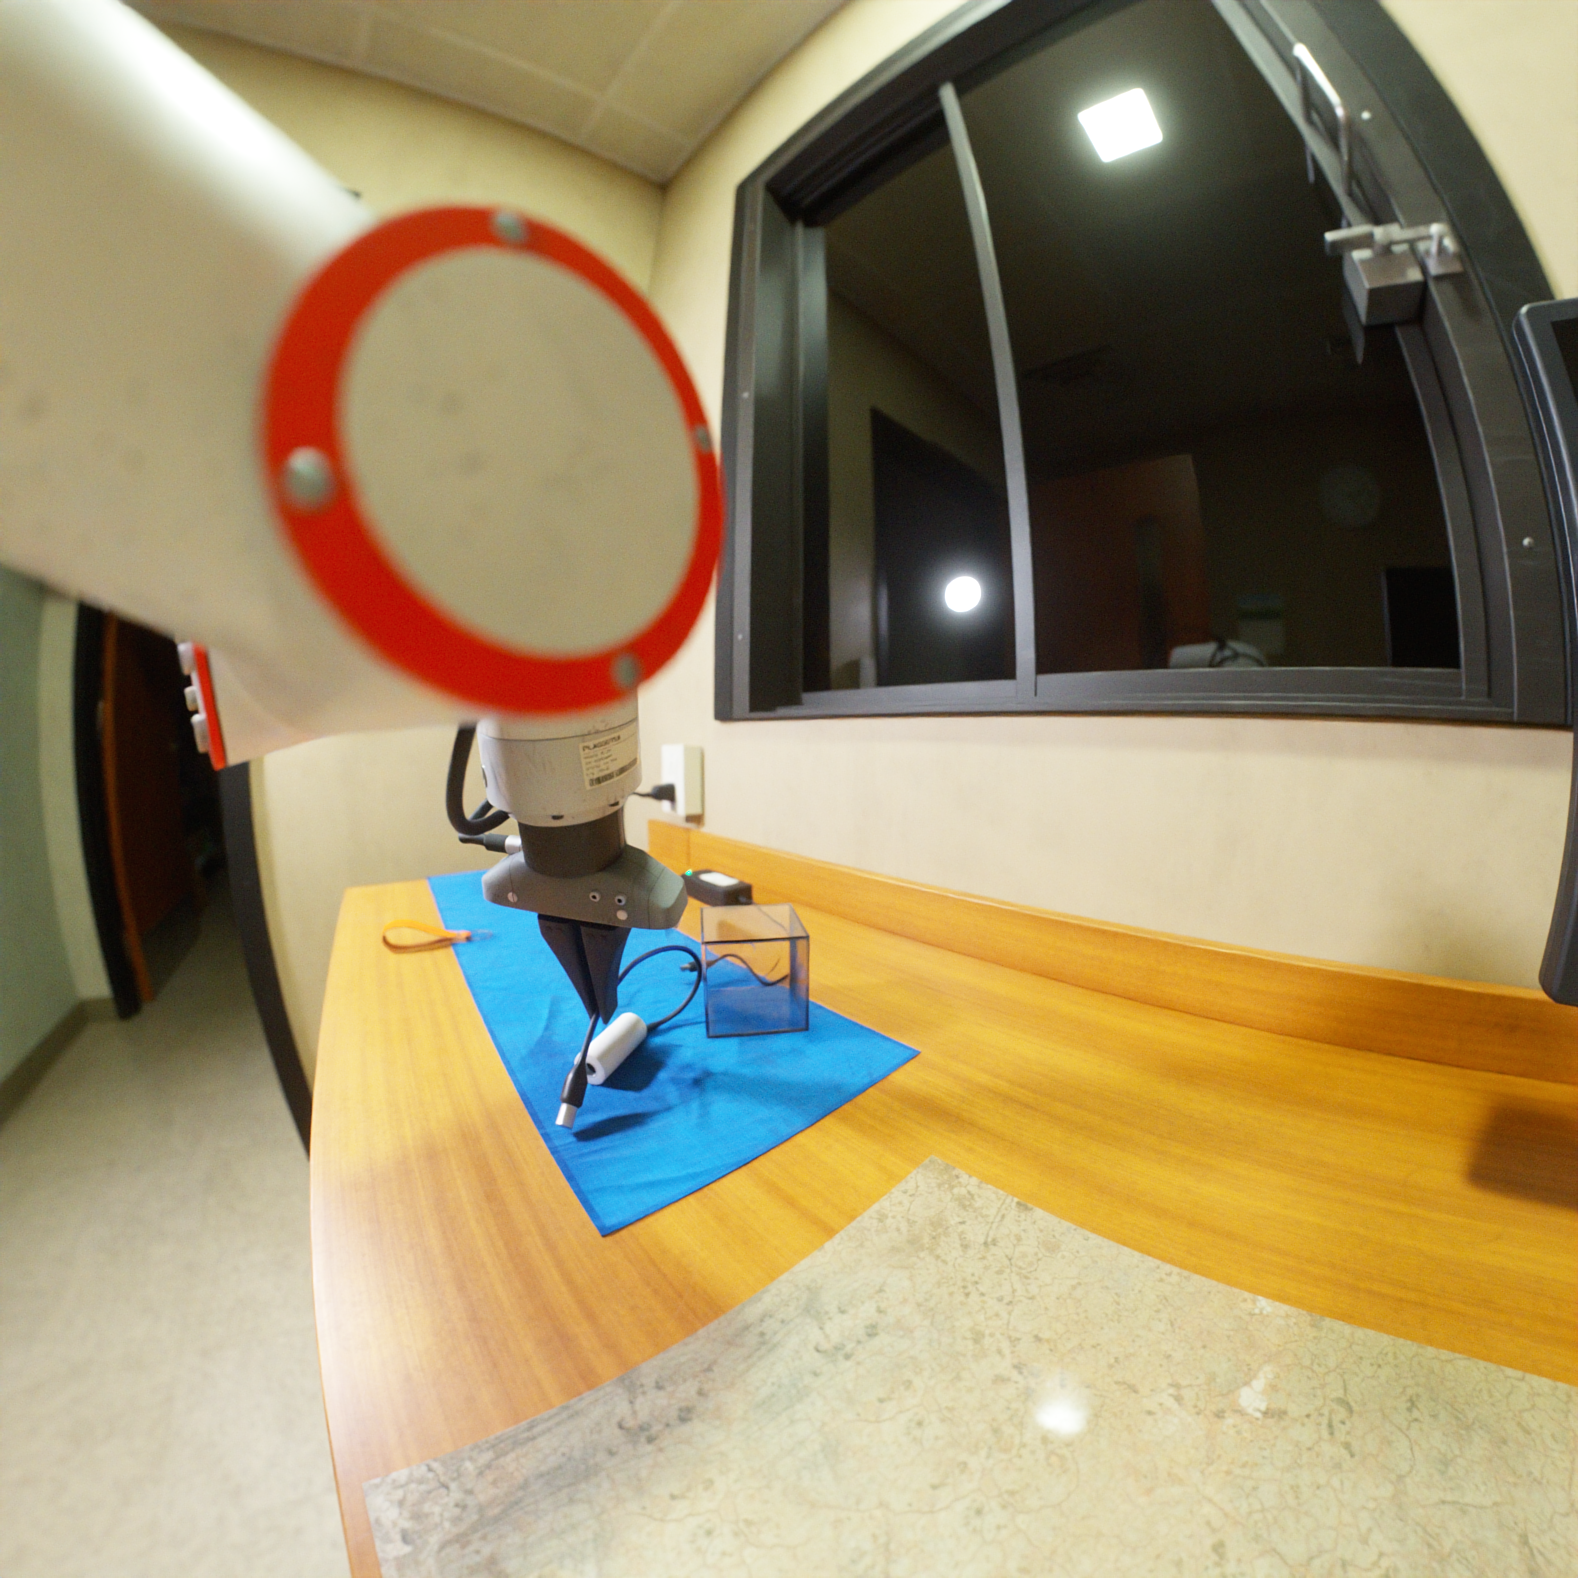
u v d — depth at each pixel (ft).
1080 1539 0.172
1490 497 0.533
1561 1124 0.319
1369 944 0.840
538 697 0.215
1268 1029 0.971
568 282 0.193
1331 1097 0.687
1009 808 1.603
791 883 2.287
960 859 1.744
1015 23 1.014
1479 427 0.501
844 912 2.062
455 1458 0.235
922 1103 0.931
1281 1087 0.768
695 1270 0.553
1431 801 0.736
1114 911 1.357
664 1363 0.406
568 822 0.748
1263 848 1.053
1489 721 0.625
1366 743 0.853
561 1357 0.393
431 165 1.999
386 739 2.632
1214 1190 0.578
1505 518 0.507
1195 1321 0.373
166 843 4.972
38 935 2.334
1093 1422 0.290
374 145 1.673
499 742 0.674
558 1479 0.245
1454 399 0.563
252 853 2.086
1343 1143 0.565
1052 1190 0.665
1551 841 0.503
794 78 1.963
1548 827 0.510
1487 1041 0.551
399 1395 0.283
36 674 2.487
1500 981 0.574
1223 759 1.125
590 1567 0.165
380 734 2.606
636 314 0.234
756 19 1.685
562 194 2.716
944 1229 0.617
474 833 0.677
